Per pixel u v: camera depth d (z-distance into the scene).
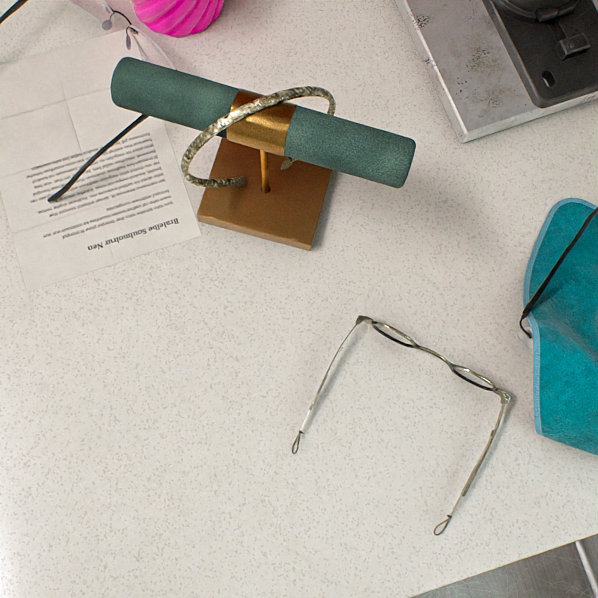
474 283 0.482
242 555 0.432
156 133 0.503
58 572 0.425
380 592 0.429
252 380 0.460
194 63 0.519
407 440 0.453
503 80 0.506
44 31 0.521
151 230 0.484
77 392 0.454
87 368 0.458
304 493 0.442
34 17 0.524
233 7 0.532
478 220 0.494
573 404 0.430
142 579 0.426
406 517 0.441
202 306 0.471
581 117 0.519
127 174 0.494
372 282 0.480
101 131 0.502
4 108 0.504
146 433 0.448
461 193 0.499
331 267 0.482
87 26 0.524
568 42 0.494
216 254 0.481
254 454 0.447
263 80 0.517
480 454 0.453
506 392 0.464
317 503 0.441
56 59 0.515
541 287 0.455
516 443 0.455
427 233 0.491
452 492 0.446
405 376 0.464
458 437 0.455
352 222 0.491
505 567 0.716
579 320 0.471
